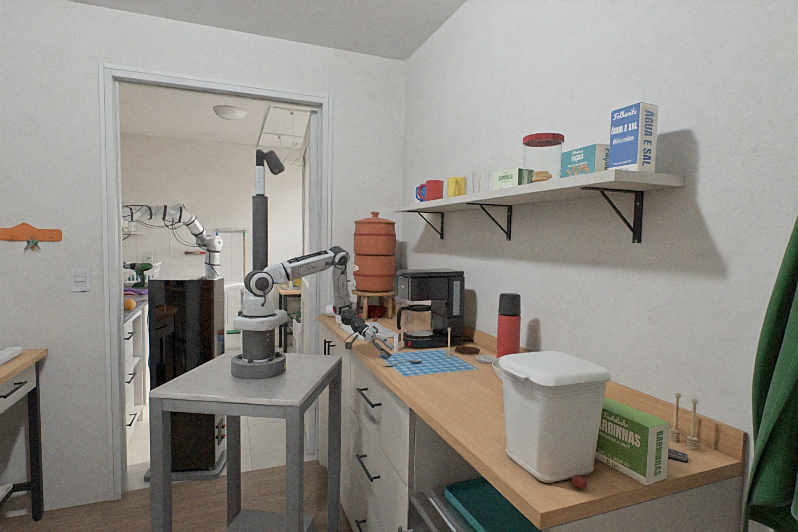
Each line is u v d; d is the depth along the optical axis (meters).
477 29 1.862
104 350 2.154
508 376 0.870
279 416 1.185
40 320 2.052
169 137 4.780
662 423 0.810
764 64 0.868
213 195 4.979
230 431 1.662
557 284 1.418
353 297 2.599
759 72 0.876
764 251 0.870
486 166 1.803
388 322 2.309
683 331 1.025
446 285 1.780
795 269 0.703
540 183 1.161
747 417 0.900
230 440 1.664
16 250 2.001
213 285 2.383
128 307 2.602
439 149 2.202
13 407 2.037
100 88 2.064
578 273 1.332
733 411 0.925
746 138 0.899
